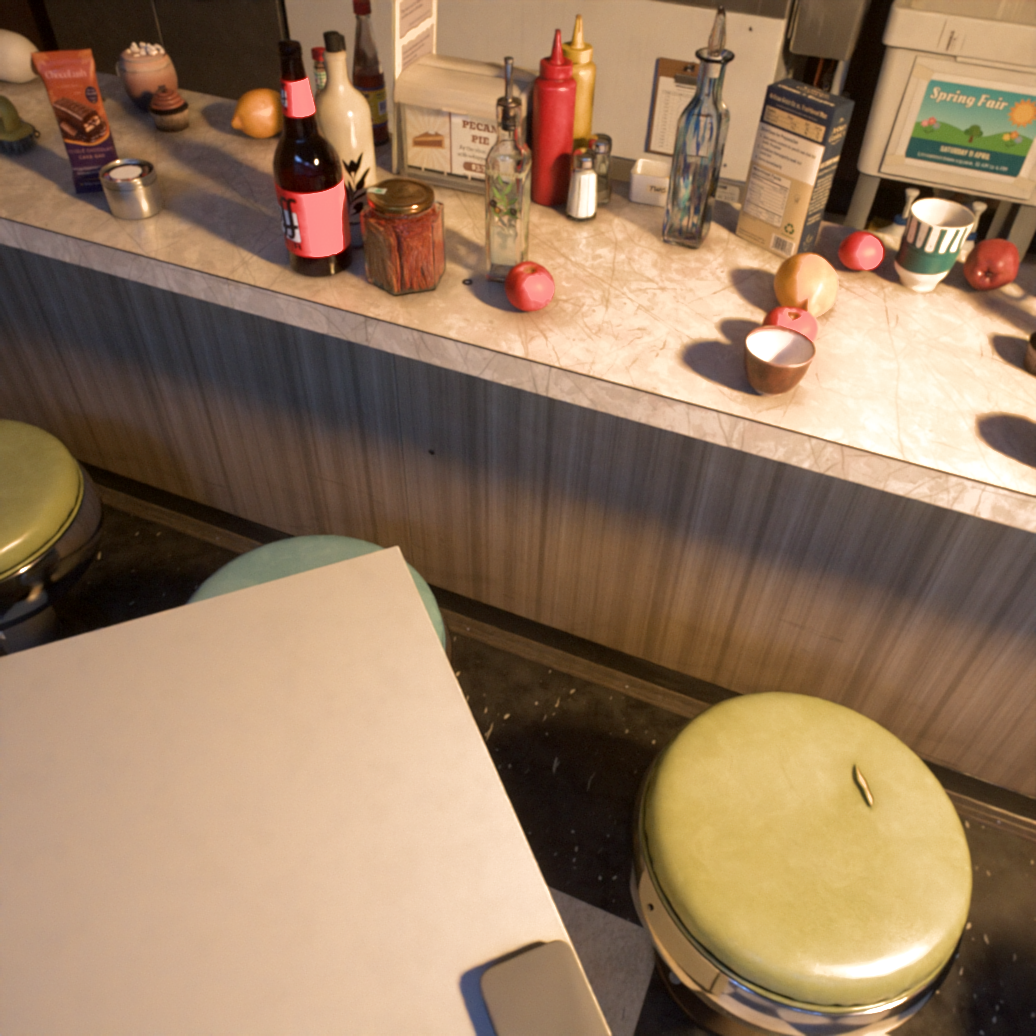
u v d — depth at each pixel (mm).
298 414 1537
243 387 1549
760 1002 949
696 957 979
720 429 1037
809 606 1349
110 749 601
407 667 652
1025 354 1108
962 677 1319
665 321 1145
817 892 971
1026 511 947
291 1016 490
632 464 1305
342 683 641
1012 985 1308
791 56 2371
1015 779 1416
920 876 985
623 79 2327
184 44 2795
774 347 1048
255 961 509
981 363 1093
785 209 1220
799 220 1212
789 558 1302
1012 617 1211
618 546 1431
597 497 1378
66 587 1415
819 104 1117
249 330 1447
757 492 1246
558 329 1128
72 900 531
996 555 1156
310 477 1642
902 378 1069
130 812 570
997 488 943
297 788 584
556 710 1619
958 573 1199
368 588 703
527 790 1509
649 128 2383
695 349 1103
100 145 1309
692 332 1129
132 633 668
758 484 1236
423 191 1130
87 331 1623
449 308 1157
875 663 1372
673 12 2176
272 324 1416
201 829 563
